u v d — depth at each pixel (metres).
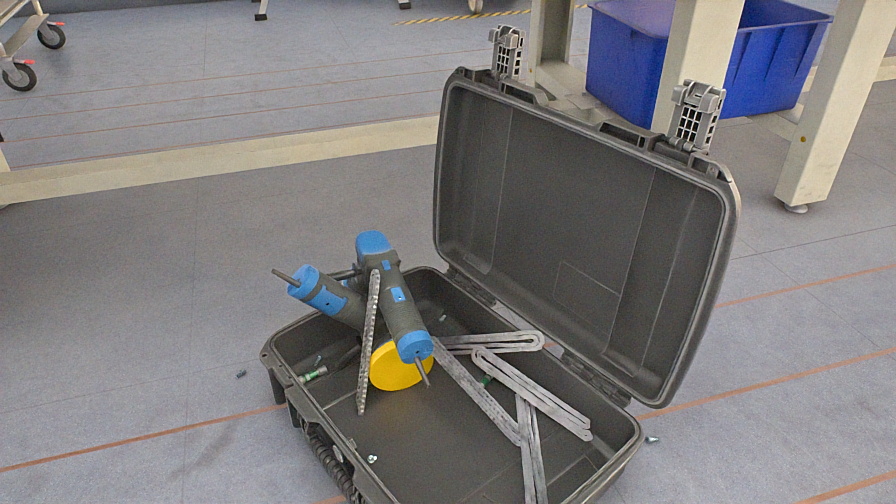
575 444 0.876
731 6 1.042
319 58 2.376
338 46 2.502
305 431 0.844
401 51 2.435
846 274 1.206
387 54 2.405
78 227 1.388
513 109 0.899
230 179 1.568
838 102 1.236
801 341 1.054
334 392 0.963
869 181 1.513
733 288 1.175
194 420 0.931
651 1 1.423
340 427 0.908
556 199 0.881
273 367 0.901
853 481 0.830
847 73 1.201
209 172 1.243
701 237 0.716
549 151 0.866
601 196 0.815
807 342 1.051
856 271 1.214
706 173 0.652
